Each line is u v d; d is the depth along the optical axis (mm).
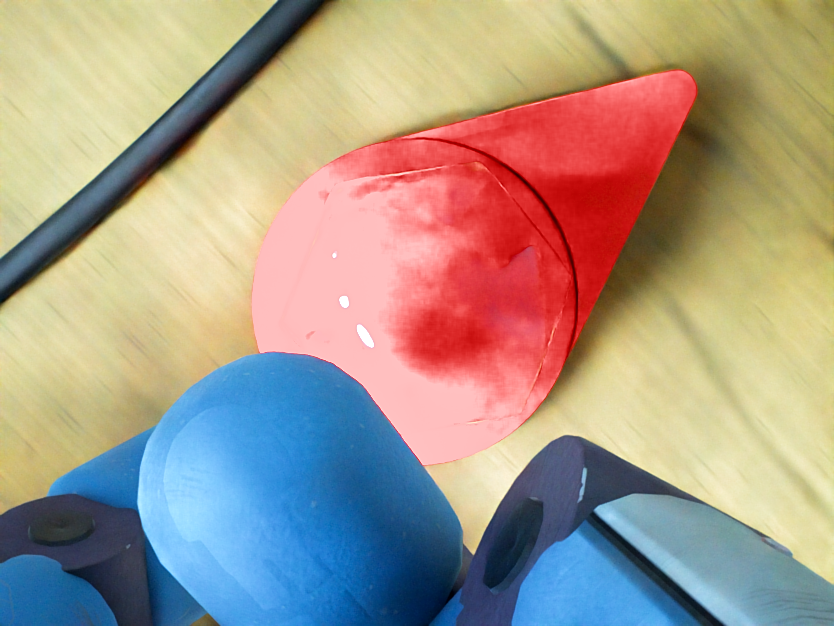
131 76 232
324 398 103
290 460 100
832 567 245
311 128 234
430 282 193
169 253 235
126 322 235
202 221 234
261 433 100
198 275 235
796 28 237
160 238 234
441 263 193
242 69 227
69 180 233
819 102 239
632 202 229
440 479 240
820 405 243
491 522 106
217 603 106
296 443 100
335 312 197
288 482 100
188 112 227
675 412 241
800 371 242
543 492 98
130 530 137
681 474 242
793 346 242
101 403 236
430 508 109
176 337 236
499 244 196
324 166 226
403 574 106
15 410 235
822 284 241
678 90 228
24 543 135
